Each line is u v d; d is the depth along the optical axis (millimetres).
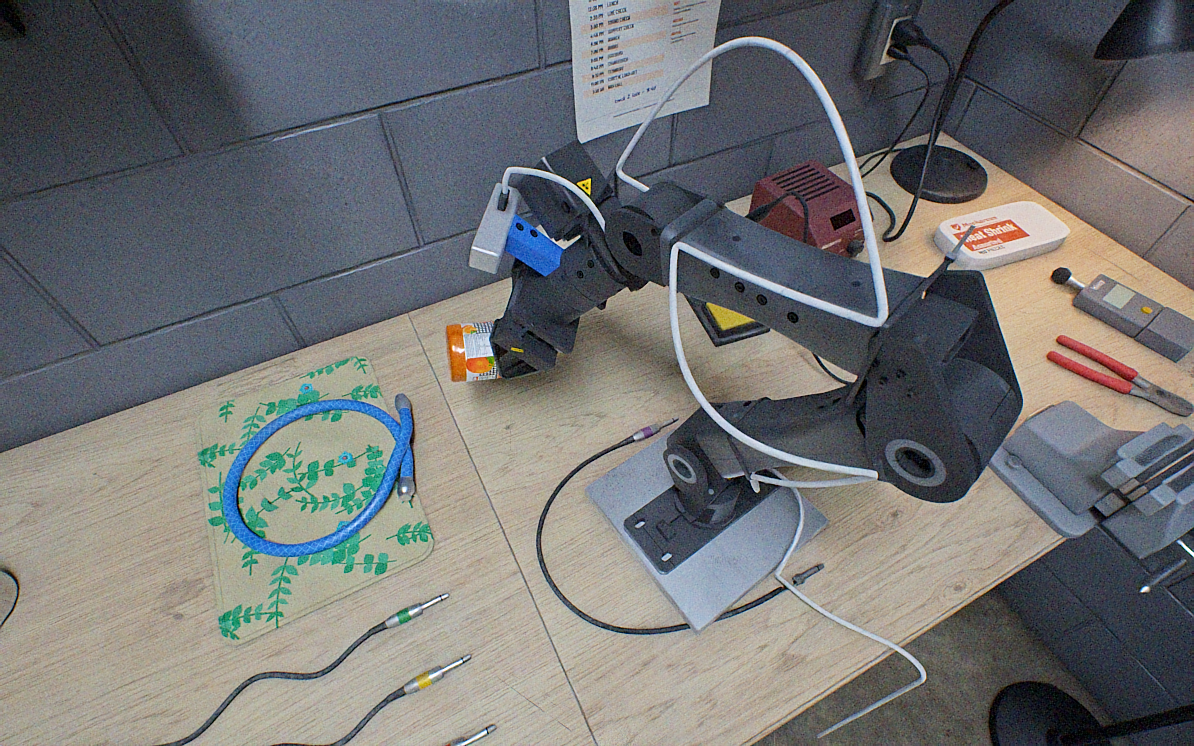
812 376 852
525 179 533
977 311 369
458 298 949
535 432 797
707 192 1056
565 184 478
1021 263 992
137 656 632
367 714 591
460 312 930
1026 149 1102
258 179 695
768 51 902
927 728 1380
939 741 1364
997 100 1116
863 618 652
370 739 585
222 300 779
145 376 805
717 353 878
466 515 726
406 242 845
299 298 829
